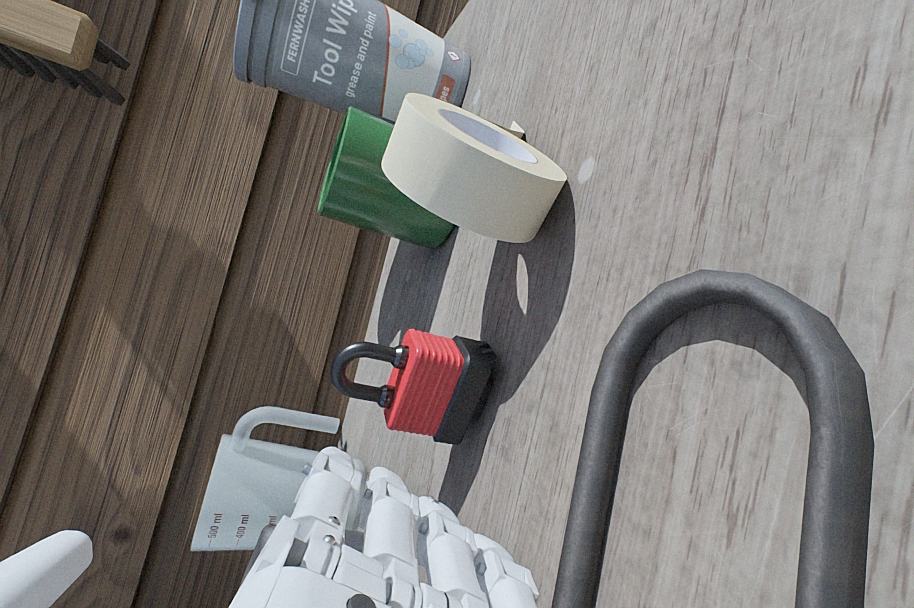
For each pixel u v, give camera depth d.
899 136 0.107
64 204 0.450
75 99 0.452
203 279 0.497
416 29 0.418
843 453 0.092
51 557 0.097
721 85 0.158
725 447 0.125
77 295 0.464
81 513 0.464
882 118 0.111
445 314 0.339
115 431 0.472
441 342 0.238
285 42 0.374
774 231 0.128
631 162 0.191
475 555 0.142
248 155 0.511
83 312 0.463
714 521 0.123
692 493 0.130
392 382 0.242
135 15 0.468
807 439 0.108
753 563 0.112
